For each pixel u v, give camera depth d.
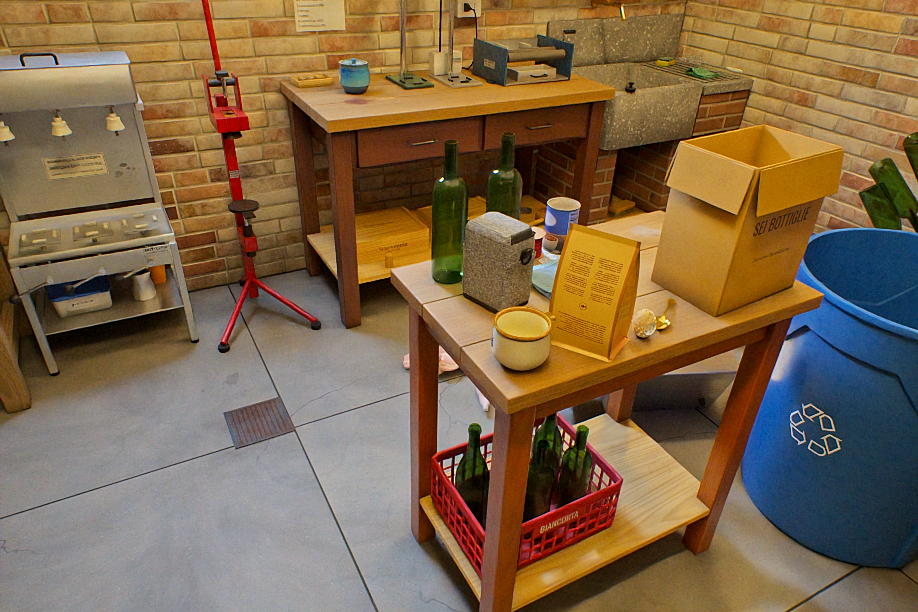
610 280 1.095
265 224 2.987
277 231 3.032
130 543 1.815
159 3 2.383
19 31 2.236
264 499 1.959
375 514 1.923
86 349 2.575
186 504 1.935
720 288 1.263
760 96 3.253
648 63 3.492
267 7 2.557
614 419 2.023
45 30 2.267
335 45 2.748
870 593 1.757
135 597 1.678
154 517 1.892
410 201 3.297
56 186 2.449
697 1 3.454
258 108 2.724
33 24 2.247
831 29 2.878
